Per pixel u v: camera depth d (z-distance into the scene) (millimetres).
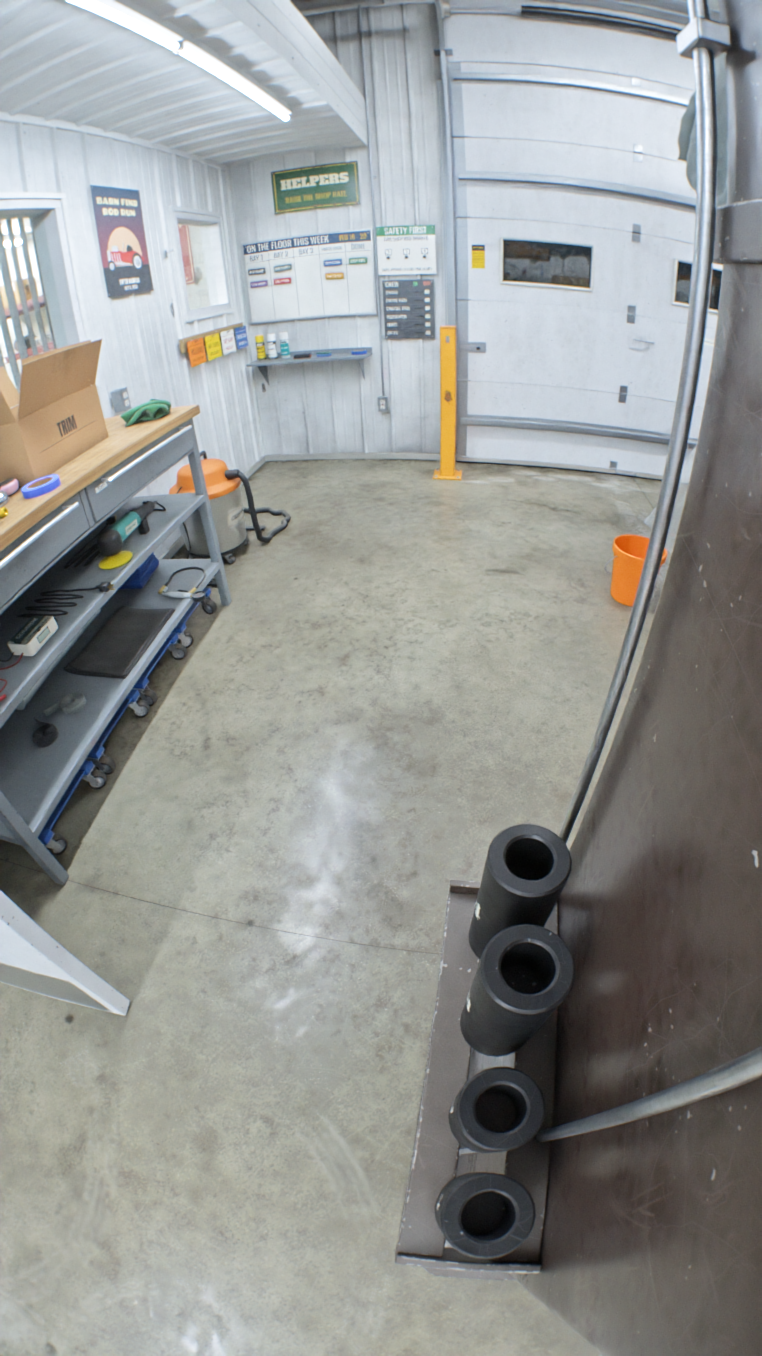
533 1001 299
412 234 2849
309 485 3711
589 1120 241
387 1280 706
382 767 1764
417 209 2732
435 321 3293
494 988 309
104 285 1932
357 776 1742
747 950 159
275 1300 668
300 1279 709
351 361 3596
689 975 202
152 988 1233
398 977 1249
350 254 3013
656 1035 219
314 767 1780
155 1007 1195
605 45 1575
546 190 2440
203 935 1350
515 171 2389
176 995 1221
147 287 2236
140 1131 953
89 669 1834
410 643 2247
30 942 851
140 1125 964
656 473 3638
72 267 1692
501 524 3072
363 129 2282
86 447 1583
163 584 2283
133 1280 671
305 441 4098
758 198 123
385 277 3110
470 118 2171
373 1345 586
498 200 2558
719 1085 132
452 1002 436
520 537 2937
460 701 1973
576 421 3526
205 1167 900
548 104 1991
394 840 1555
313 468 3997
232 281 3125
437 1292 677
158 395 2617
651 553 281
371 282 3139
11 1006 1162
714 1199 119
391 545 2917
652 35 1406
